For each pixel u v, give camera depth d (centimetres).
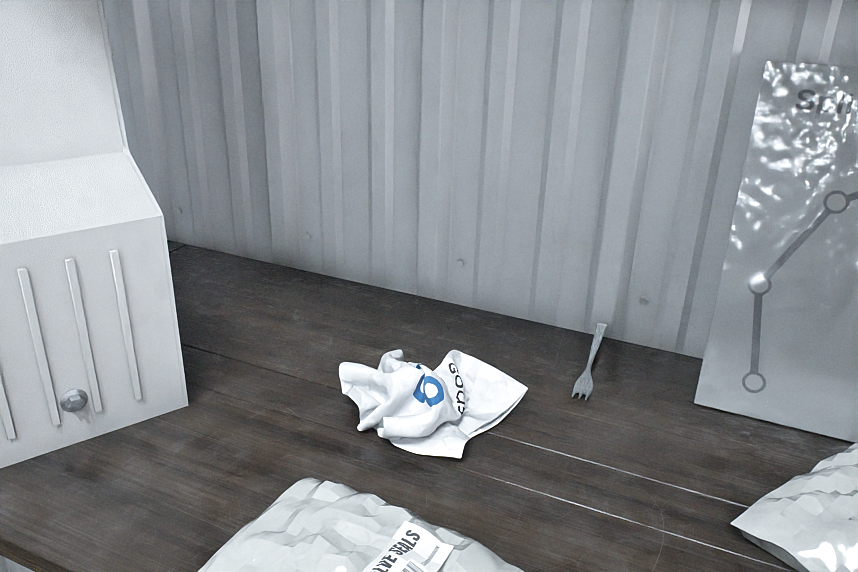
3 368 67.6
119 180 73.3
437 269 107.4
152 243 72.2
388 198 108.1
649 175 91.1
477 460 73.7
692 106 86.1
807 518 62.0
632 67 85.4
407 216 108.3
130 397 76.5
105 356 73.3
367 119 105.1
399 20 97.5
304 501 63.1
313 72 106.0
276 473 71.0
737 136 85.2
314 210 115.1
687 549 63.2
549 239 99.3
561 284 101.8
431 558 55.4
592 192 95.0
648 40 83.6
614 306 97.5
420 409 76.5
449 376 81.4
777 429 79.8
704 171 87.6
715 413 82.4
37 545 61.8
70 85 71.9
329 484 63.6
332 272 117.3
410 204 107.3
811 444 77.5
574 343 96.5
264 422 78.6
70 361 71.3
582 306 101.6
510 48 92.1
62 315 69.3
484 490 69.5
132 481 69.4
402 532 56.9
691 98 85.8
